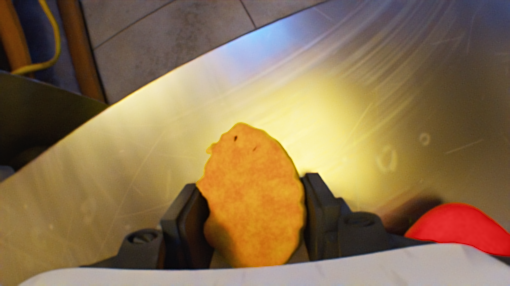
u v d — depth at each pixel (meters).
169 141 0.138
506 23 0.130
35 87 0.586
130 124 0.140
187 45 1.098
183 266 0.089
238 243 0.107
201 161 0.137
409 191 0.132
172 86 0.139
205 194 0.114
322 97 0.135
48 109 0.721
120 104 0.140
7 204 0.144
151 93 0.139
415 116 0.132
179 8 1.103
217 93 0.137
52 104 0.711
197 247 0.102
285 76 0.136
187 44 1.098
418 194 0.132
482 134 0.130
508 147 0.129
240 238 0.107
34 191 0.143
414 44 0.133
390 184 0.133
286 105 0.136
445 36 0.132
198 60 0.138
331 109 0.135
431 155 0.132
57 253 0.142
